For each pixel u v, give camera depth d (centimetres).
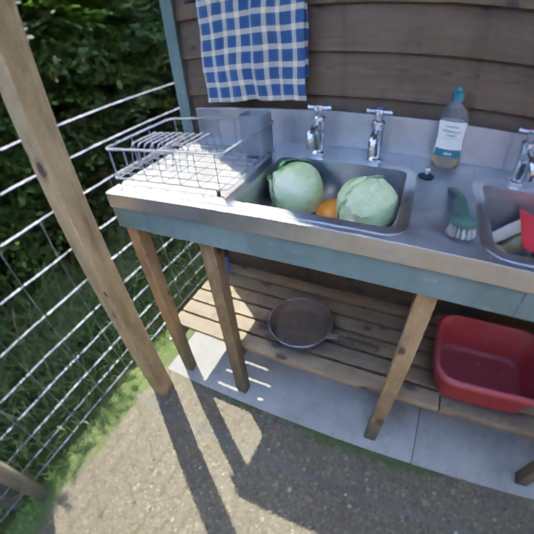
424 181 75.9
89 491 103.1
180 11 91.6
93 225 82.7
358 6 73.1
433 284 59.0
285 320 124.4
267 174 87.9
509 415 85.7
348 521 92.3
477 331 100.3
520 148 68.5
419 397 94.9
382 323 119.5
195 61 102.2
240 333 121.6
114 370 142.8
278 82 89.7
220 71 92.8
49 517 95.1
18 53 52.9
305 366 108.1
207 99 109.8
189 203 74.9
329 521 92.9
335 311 126.4
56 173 69.1
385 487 99.2
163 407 129.8
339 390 129.9
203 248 84.8
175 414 127.1
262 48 83.8
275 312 124.3
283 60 84.1
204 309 132.8
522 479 88.4
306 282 140.8
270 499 100.0
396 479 100.7
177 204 75.7
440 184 74.2
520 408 80.9
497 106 72.4
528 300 51.4
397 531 87.9
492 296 54.5
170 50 100.4
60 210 74.9
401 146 89.3
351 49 80.0
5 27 48.9
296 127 100.0
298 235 65.8
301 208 83.9
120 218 90.6
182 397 133.1
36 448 114.4
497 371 97.5
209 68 94.3
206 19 84.3
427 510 91.4
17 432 111.1
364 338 115.0
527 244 60.7
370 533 88.6
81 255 84.6
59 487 103.7
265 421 122.6
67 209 74.2
